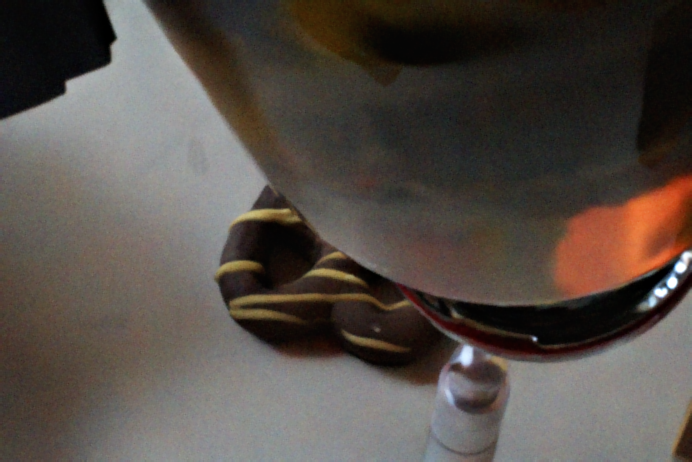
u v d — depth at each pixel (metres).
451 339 0.319
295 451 0.303
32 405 0.305
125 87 0.351
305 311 0.311
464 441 0.283
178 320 0.318
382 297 0.324
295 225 0.323
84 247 0.326
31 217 0.330
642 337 0.322
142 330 0.316
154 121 0.346
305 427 0.306
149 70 0.354
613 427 0.310
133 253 0.326
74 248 0.326
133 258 0.325
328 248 0.319
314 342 0.317
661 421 0.311
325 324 0.315
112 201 0.333
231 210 0.334
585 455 0.306
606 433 0.309
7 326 0.315
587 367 0.317
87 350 0.313
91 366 0.311
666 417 0.312
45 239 0.327
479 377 0.271
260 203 0.325
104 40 0.102
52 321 0.316
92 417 0.304
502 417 0.282
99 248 0.326
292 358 0.314
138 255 0.326
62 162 0.338
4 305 0.317
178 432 0.304
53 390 0.307
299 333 0.313
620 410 0.312
